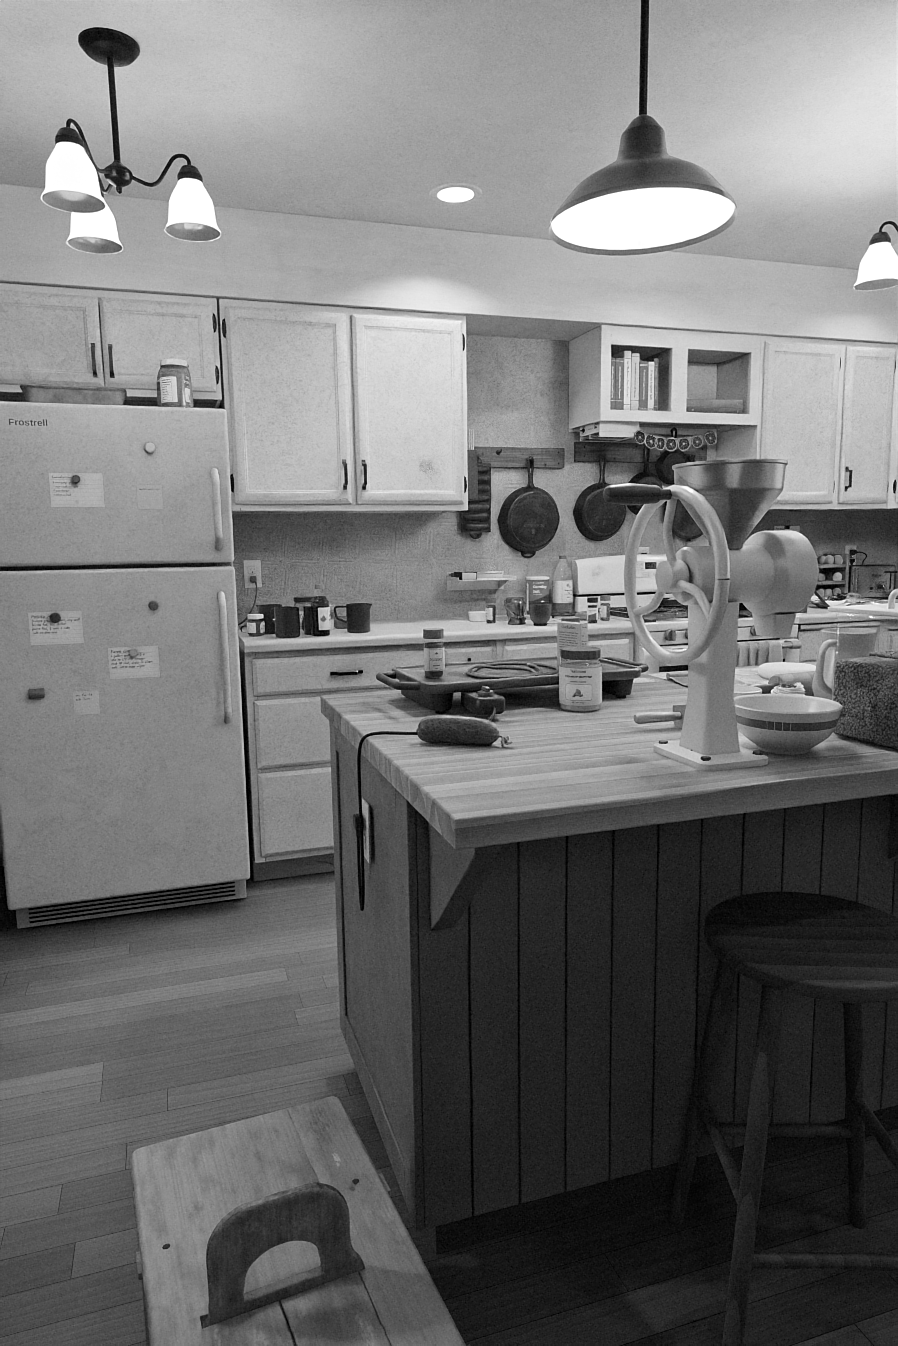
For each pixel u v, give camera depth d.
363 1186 1.265
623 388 3.725
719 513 1.273
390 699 1.923
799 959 1.251
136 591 2.752
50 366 3.002
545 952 1.478
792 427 3.956
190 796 2.890
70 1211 1.647
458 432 3.471
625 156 1.507
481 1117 1.483
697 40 2.119
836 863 1.649
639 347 3.773
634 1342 1.360
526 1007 1.481
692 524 4.182
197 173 2.158
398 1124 1.581
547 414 3.922
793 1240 1.553
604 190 1.429
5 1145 1.833
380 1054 1.696
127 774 2.819
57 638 2.699
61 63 2.177
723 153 2.737
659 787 1.202
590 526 4.002
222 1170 1.301
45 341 2.987
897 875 1.700
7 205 2.891
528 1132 1.516
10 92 2.311
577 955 1.499
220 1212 1.220
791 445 3.967
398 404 3.389
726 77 2.290
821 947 1.292
